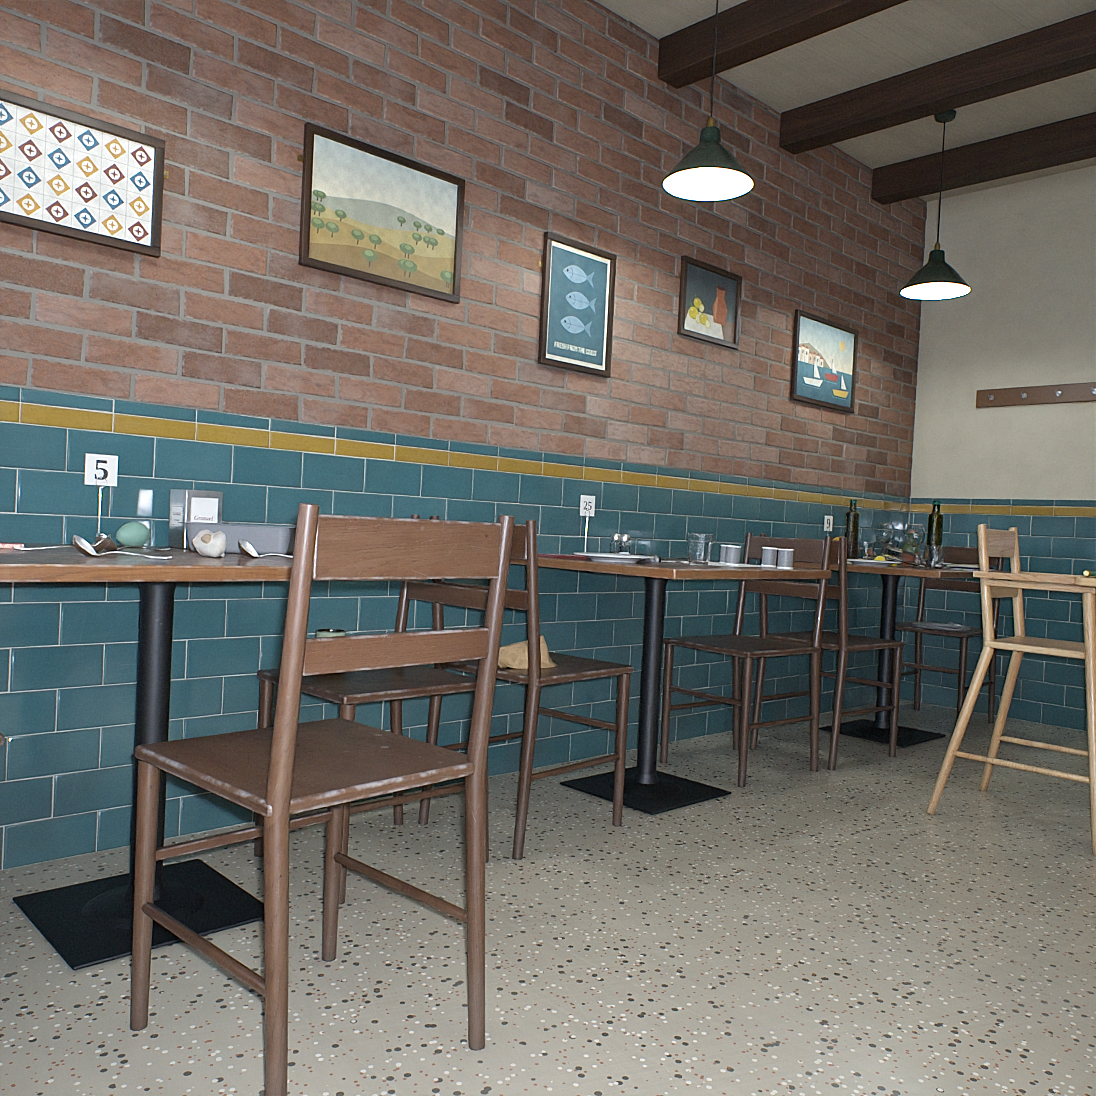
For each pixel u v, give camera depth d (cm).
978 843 271.1
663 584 305.2
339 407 270.2
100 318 224.8
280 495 258.7
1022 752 395.9
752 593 416.0
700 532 388.1
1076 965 194.1
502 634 316.6
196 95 237.7
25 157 211.3
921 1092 146.4
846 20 309.7
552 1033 158.1
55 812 223.1
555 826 267.4
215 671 248.4
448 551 141.6
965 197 496.6
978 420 489.3
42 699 220.0
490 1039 155.3
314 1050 149.6
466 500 303.6
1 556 159.5
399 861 234.0
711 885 228.4
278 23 252.1
